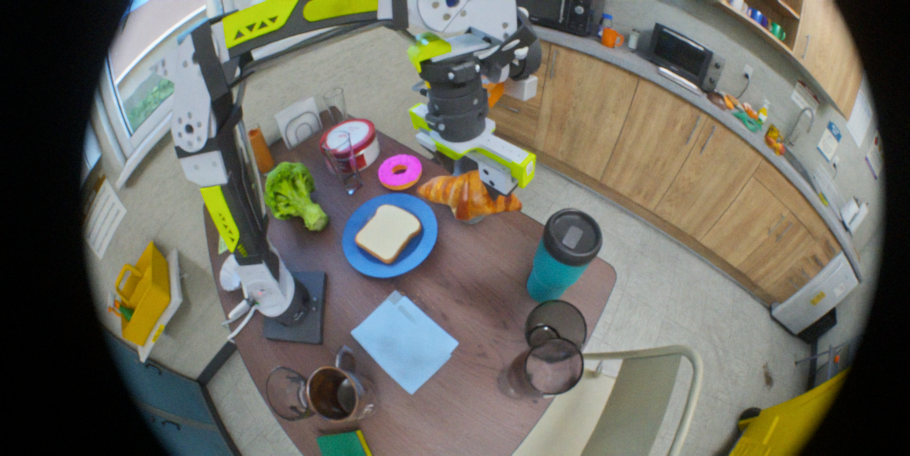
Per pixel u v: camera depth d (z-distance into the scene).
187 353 0.453
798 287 0.670
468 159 0.404
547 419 0.497
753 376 0.672
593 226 0.333
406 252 0.482
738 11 0.538
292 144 0.699
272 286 0.272
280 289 0.318
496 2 0.171
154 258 0.288
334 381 0.287
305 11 0.113
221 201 0.162
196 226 0.519
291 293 0.325
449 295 0.436
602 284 0.455
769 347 0.755
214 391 0.540
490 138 0.280
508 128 1.728
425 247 0.479
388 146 0.702
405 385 0.320
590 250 0.303
